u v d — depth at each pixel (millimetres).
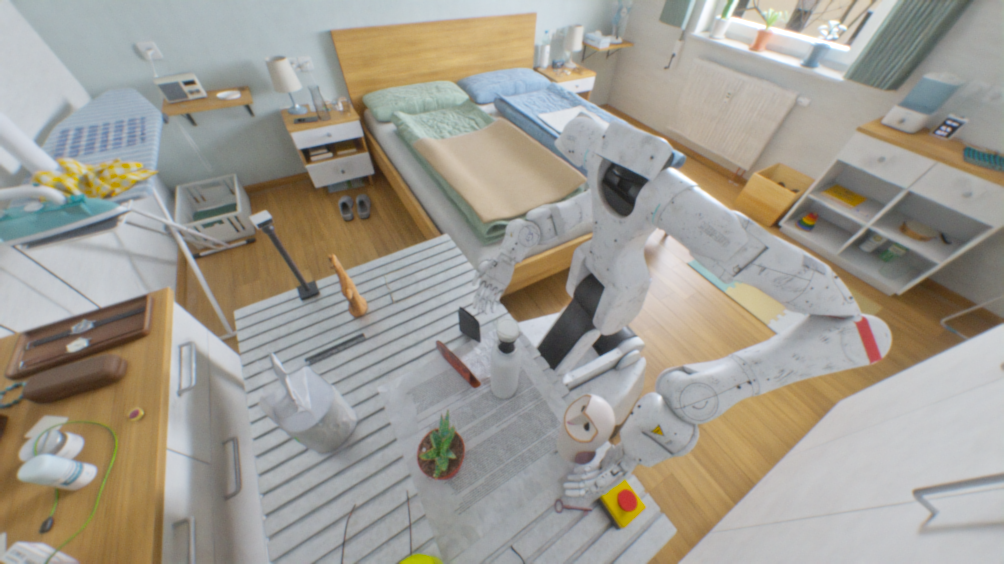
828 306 562
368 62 2430
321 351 966
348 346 986
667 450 612
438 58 2652
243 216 2210
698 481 1423
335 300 1092
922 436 823
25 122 1365
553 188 1724
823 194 2302
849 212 2183
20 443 707
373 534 699
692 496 1386
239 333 998
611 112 3917
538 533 711
